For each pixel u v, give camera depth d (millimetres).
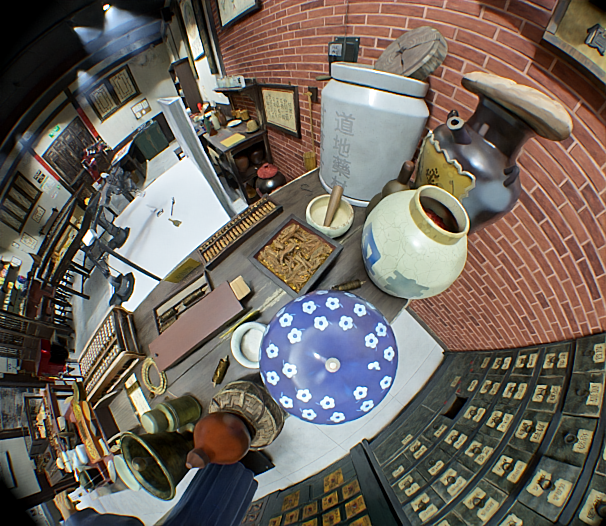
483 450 238
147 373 310
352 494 422
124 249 822
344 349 174
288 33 359
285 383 162
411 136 317
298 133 921
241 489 390
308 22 277
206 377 337
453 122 198
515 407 272
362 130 317
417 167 391
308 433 970
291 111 822
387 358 176
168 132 2754
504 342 593
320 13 222
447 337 1077
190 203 955
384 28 200
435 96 313
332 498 439
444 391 793
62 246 762
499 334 614
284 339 183
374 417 1020
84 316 1133
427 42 125
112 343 256
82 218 943
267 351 182
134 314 386
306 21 274
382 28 203
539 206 244
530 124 97
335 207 466
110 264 770
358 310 200
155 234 862
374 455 684
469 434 370
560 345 233
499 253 466
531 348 396
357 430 976
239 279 395
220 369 331
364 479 510
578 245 146
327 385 159
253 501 548
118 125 1492
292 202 555
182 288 416
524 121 108
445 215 323
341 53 333
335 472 688
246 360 299
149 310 397
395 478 408
